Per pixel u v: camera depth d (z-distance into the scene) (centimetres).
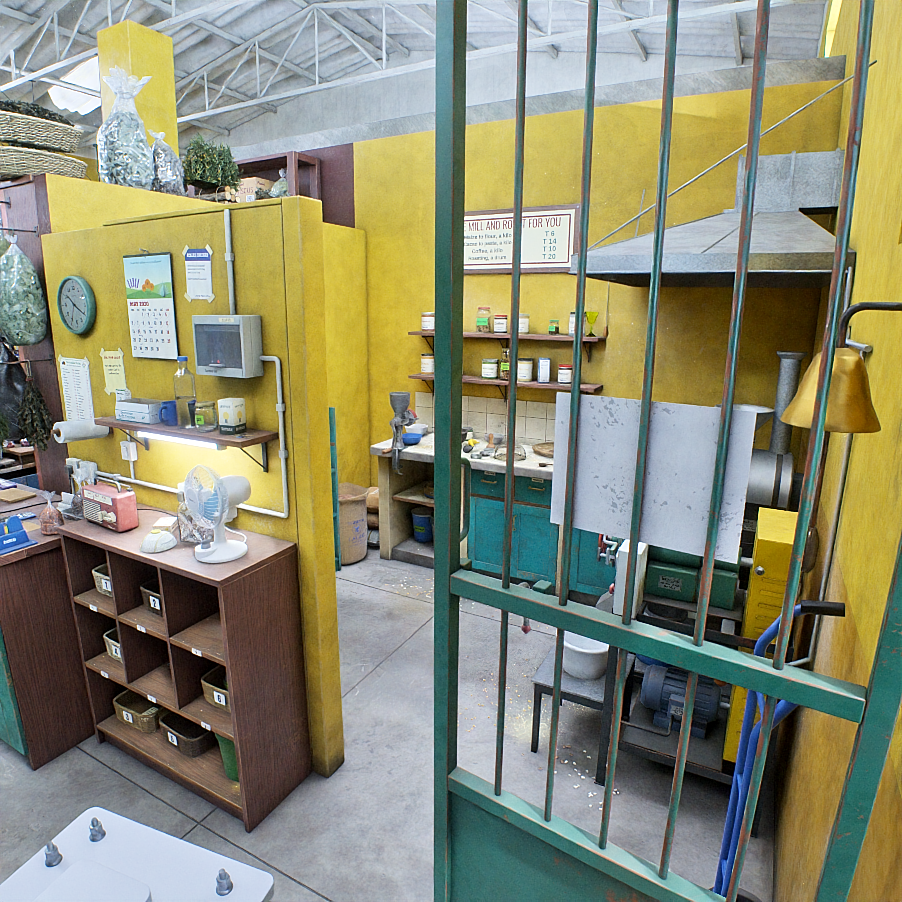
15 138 243.6
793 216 262.9
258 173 480.0
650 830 203.3
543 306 392.5
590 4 75.1
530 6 651.8
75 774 223.9
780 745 227.3
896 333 125.0
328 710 221.5
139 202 282.9
